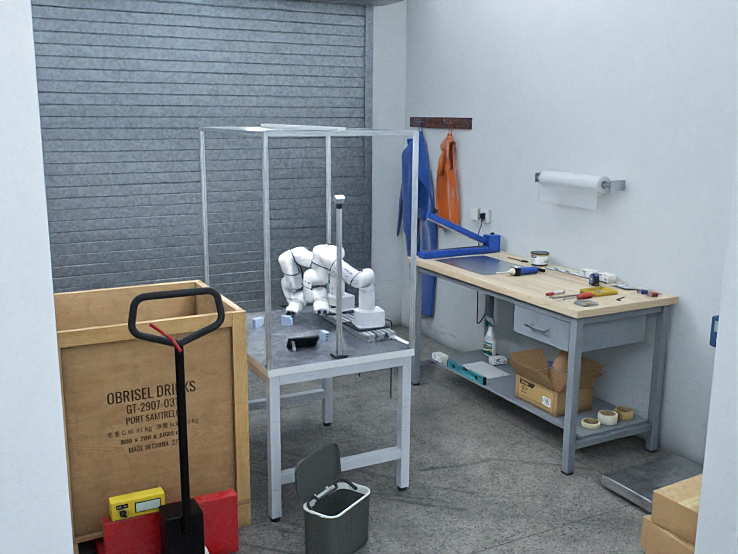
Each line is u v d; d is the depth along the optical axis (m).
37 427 1.427
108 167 5.335
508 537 3.396
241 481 3.419
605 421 4.171
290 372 3.387
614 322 3.993
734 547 2.530
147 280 5.611
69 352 2.992
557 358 4.662
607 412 4.248
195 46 5.456
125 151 5.370
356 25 5.992
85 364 3.029
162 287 3.774
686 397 4.131
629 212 4.365
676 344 4.157
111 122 5.289
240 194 5.810
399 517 3.557
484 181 5.532
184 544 2.874
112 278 5.487
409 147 6.135
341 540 3.145
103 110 5.251
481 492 3.797
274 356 3.525
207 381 3.279
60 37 5.046
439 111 5.957
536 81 4.951
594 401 4.512
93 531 3.169
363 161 6.237
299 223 6.077
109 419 3.114
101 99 5.232
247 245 5.911
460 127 5.700
